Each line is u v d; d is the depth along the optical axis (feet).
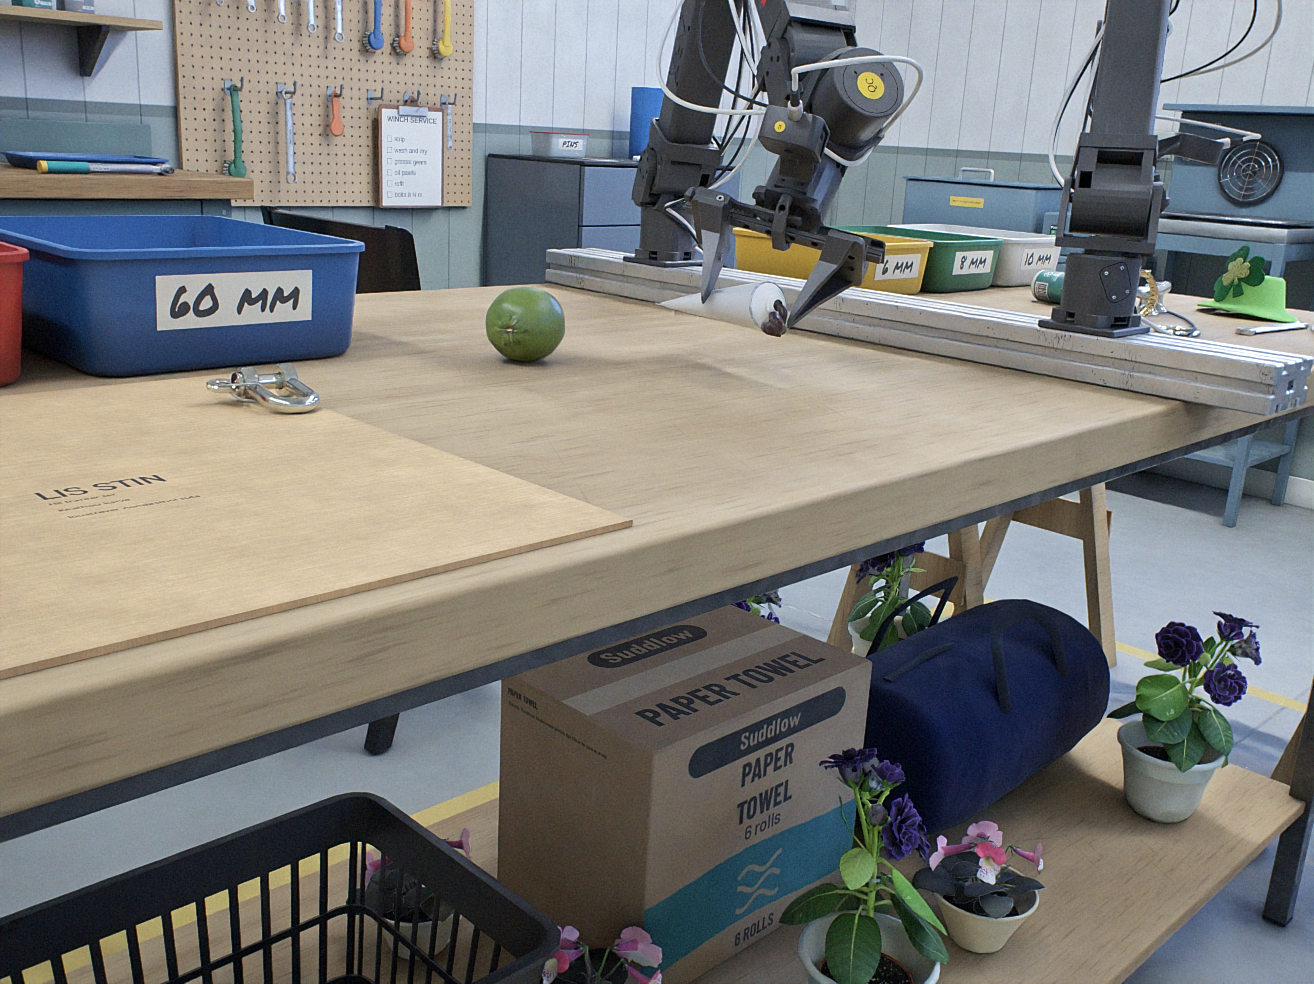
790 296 4.150
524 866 4.391
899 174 16.045
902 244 5.056
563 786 4.150
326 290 3.138
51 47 9.683
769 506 2.132
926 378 3.399
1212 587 10.469
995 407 3.062
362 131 11.641
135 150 10.227
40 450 2.186
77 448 2.212
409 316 3.985
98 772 1.373
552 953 3.224
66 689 1.333
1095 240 3.430
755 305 3.209
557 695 4.144
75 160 8.926
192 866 3.552
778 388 3.150
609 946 3.836
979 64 15.005
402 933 3.805
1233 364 3.157
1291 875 5.759
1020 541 11.429
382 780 6.692
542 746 4.200
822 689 4.367
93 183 8.369
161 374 2.917
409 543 1.810
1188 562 11.091
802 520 2.190
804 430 2.706
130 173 8.806
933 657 5.275
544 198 12.217
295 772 6.725
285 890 4.606
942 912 4.494
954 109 15.338
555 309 3.250
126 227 3.607
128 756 1.394
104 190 8.429
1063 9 14.158
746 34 4.164
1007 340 3.606
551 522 1.942
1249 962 5.560
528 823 4.331
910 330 3.860
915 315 3.812
